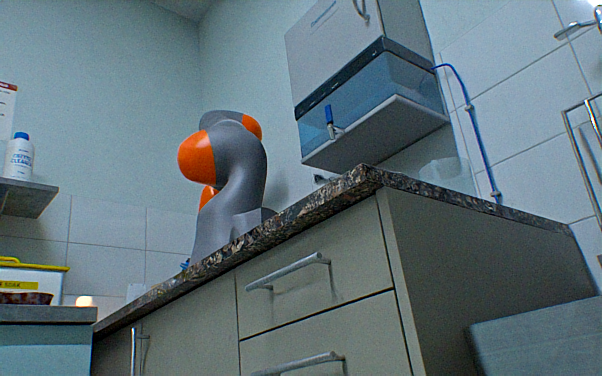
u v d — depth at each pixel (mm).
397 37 1373
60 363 1198
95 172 2118
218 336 1002
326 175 1745
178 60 2666
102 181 2121
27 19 2210
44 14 2273
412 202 755
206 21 2789
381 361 676
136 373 1262
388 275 692
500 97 1279
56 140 2069
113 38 2457
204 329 1049
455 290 733
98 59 2354
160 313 1223
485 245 839
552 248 994
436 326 672
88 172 2099
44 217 1913
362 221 749
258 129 1788
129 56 2473
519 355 567
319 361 707
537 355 552
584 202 1081
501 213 921
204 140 1339
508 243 891
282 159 1984
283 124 2023
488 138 1282
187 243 2248
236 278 991
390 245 699
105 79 2334
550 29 1213
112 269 1993
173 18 2767
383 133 1387
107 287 1954
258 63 2267
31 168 1815
